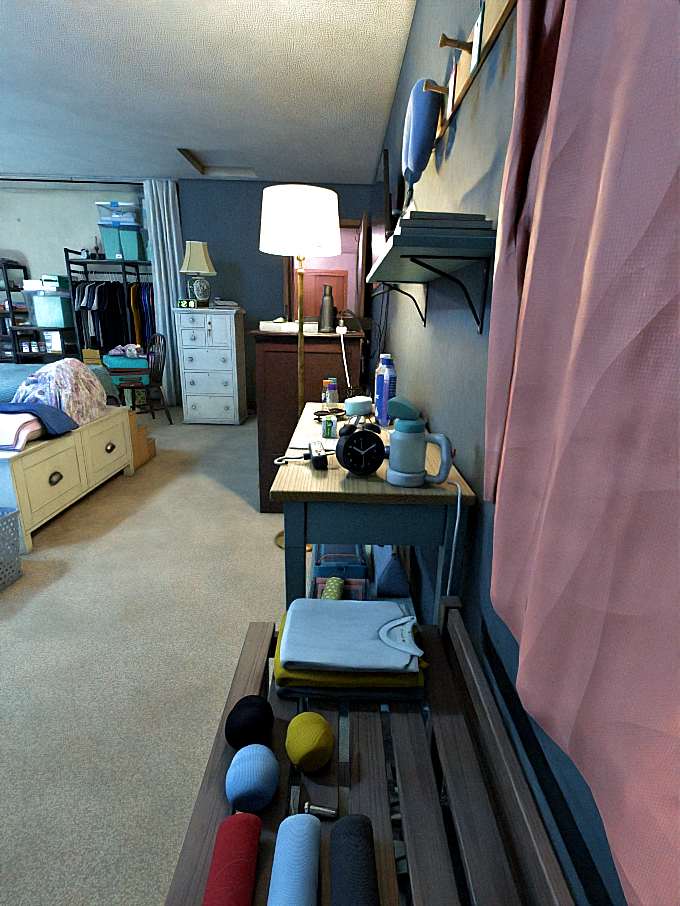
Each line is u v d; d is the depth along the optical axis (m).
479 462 0.976
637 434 0.143
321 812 0.574
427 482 0.979
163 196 4.900
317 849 0.518
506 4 0.823
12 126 3.597
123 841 1.002
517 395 0.217
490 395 0.262
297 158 4.150
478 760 0.690
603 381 0.152
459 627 0.841
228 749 0.664
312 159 4.166
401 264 1.103
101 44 2.451
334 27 2.252
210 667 1.500
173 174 4.738
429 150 1.369
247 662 0.831
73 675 1.451
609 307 0.148
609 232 0.145
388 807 0.592
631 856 0.131
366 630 0.831
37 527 2.220
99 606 1.792
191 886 0.505
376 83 2.780
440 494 0.937
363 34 2.302
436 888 0.509
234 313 4.426
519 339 0.213
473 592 0.998
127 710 1.330
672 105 0.128
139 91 2.965
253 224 5.008
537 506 0.210
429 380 1.550
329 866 0.526
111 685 1.417
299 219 1.786
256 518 2.602
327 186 4.907
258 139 3.724
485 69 0.998
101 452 2.810
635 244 0.140
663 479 0.136
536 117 0.226
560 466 0.170
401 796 0.606
